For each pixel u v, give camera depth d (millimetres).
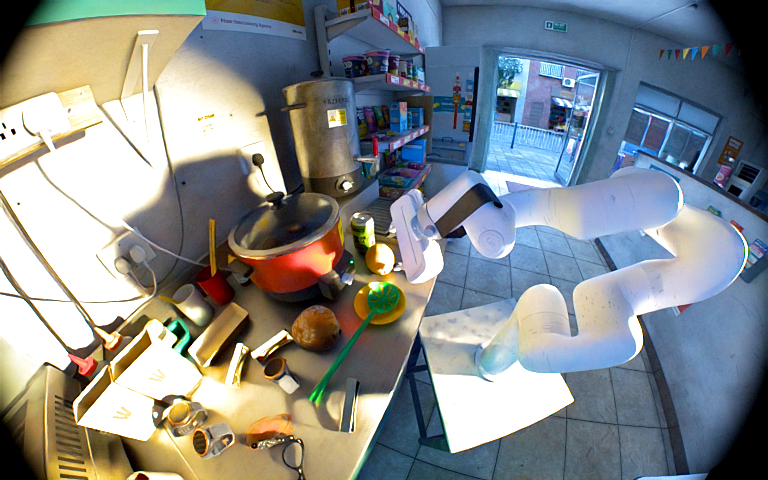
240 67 419
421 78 1069
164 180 351
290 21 474
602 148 2157
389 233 499
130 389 177
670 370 488
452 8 1998
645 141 1701
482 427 349
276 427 254
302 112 506
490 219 283
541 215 306
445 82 1826
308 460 215
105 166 220
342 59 651
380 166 1371
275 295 446
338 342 393
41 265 125
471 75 1662
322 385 305
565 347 206
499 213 280
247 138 533
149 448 167
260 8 368
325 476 197
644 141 1713
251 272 360
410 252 415
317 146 568
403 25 783
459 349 526
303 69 619
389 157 1372
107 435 130
